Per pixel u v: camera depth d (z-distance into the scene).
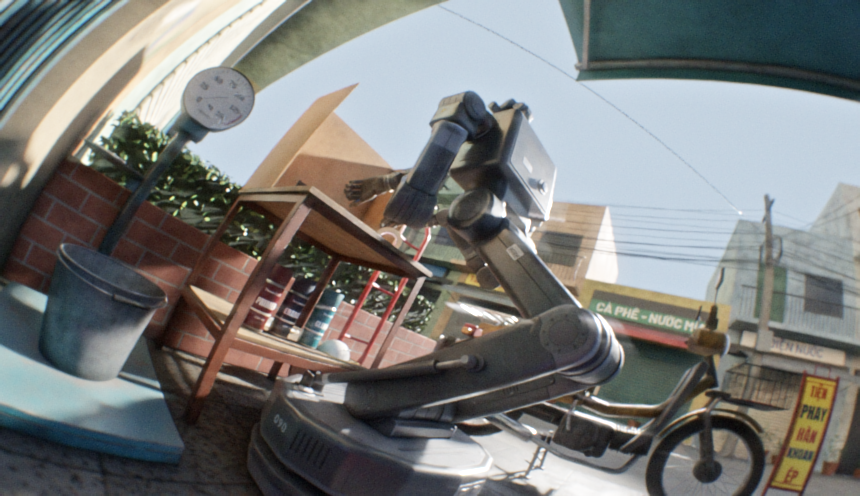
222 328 0.670
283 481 0.439
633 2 1.219
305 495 0.421
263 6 1.407
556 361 0.421
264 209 1.158
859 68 0.546
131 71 0.636
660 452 1.031
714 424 0.964
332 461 0.440
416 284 1.125
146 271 0.904
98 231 0.749
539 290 0.539
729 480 1.844
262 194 0.938
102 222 0.755
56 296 0.361
